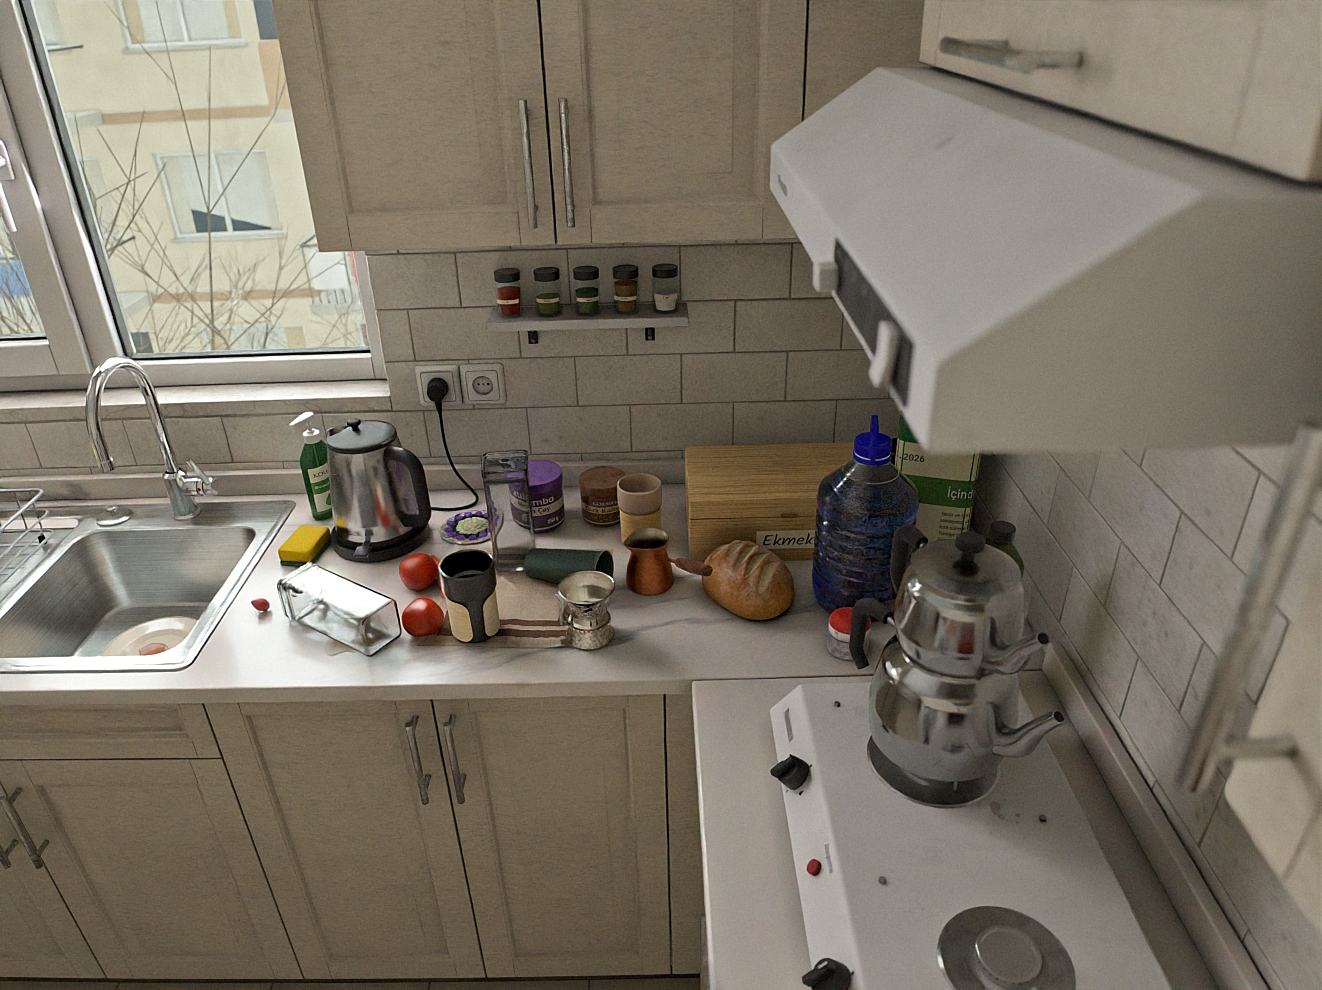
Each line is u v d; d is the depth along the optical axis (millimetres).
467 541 1692
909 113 694
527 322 1639
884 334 452
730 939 983
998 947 869
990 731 982
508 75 1225
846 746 1125
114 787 1525
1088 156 448
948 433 409
